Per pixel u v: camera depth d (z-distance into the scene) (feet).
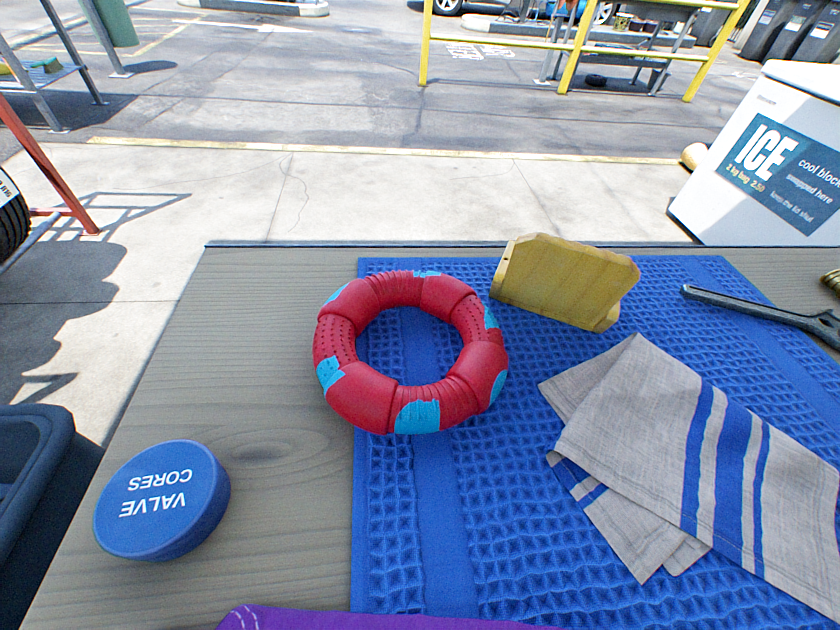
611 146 9.920
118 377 3.954
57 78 7.639
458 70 14.051
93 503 0.641
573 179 8.292
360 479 0.696
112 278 4.956
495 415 0.813
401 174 7.748
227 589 0.576
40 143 7.343
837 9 16.914
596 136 10.354
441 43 17.170
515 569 0.617
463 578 0.603
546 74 13.543
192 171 7.094
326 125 9.241
